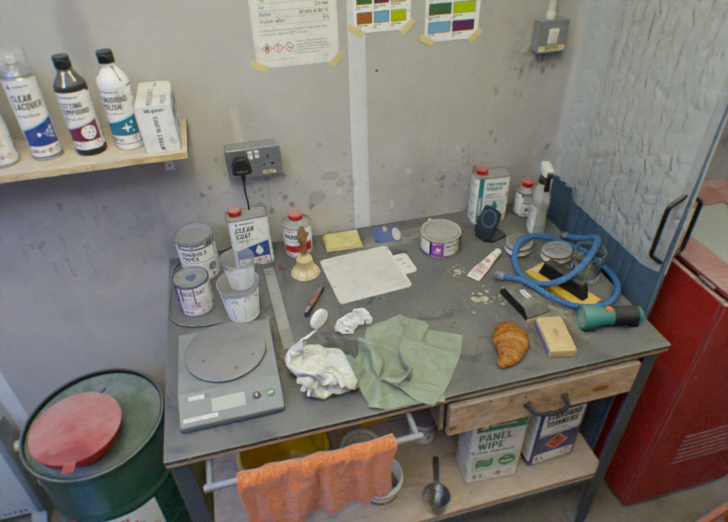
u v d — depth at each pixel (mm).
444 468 1722
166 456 1121
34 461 1472
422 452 1768
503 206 1743
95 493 1465
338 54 1418
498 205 1737
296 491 1156
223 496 1663
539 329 1362
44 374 1784
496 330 1337
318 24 1362
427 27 1437
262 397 1195
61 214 1482
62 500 1490
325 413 1197
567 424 1639
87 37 1251
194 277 1422
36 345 1710
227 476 1715
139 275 1657
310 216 1689
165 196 1528
